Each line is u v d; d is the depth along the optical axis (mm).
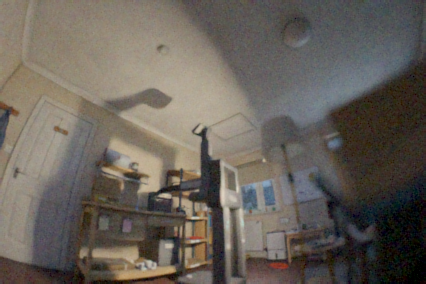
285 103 2354
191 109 2535
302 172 2714
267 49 1608
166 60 1778
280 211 2686
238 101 2356
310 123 2815
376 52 1333
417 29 753
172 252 1770
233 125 2895
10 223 918
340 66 1654
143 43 1585
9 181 1083
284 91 2137
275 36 1467
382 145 270
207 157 1496
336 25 1224
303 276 592
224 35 1508
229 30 1459
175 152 3237
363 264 380
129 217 1518
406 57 1187
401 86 237
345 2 990
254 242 2640
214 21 1388
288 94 2183
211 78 2001
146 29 1452
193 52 1690
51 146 1611
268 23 1358
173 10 1300
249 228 2852
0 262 551
